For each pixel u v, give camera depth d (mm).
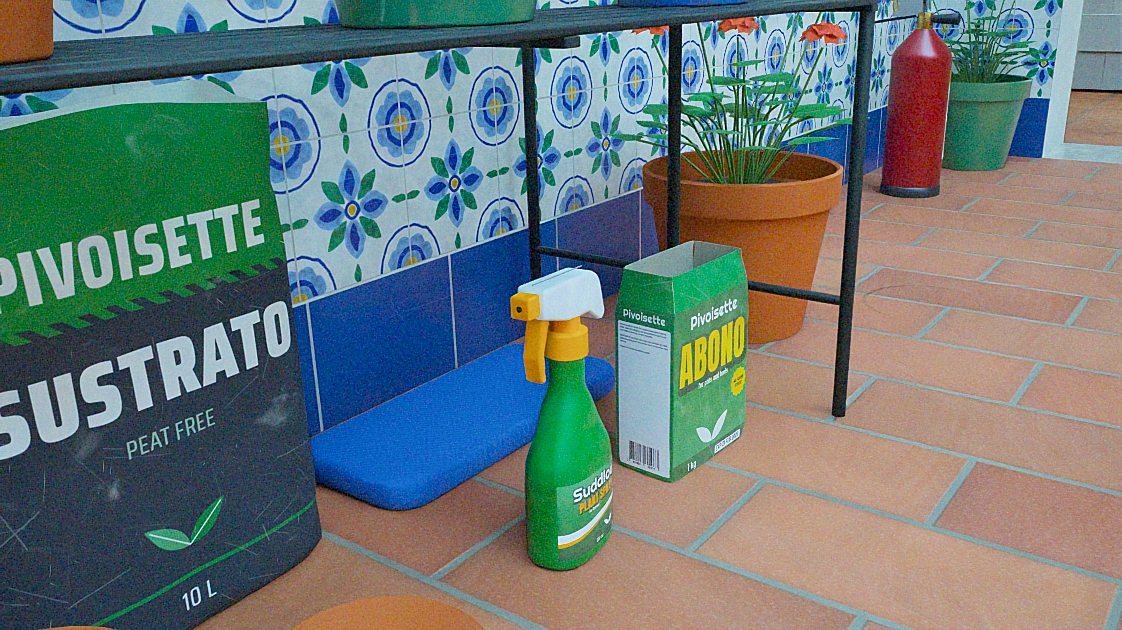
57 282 556
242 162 643
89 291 574
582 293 700
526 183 1177
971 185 1999
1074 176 2056
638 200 1388
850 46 1938
